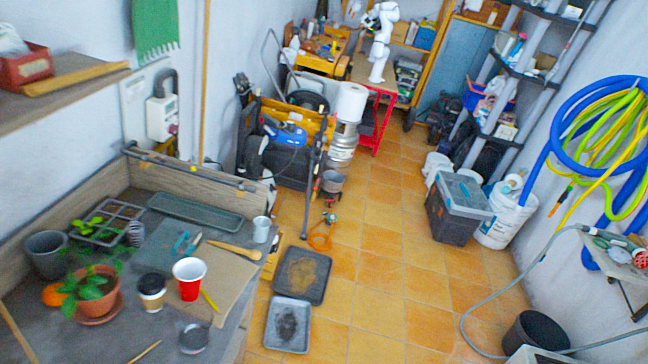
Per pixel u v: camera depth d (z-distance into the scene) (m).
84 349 0.853
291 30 3.299
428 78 4.473
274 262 2.121
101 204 1.154
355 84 2.899
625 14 2.476
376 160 3.758
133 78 1.205
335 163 3.054
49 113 0.711
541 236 2.687
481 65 4.316
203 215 1.293
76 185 1.114
